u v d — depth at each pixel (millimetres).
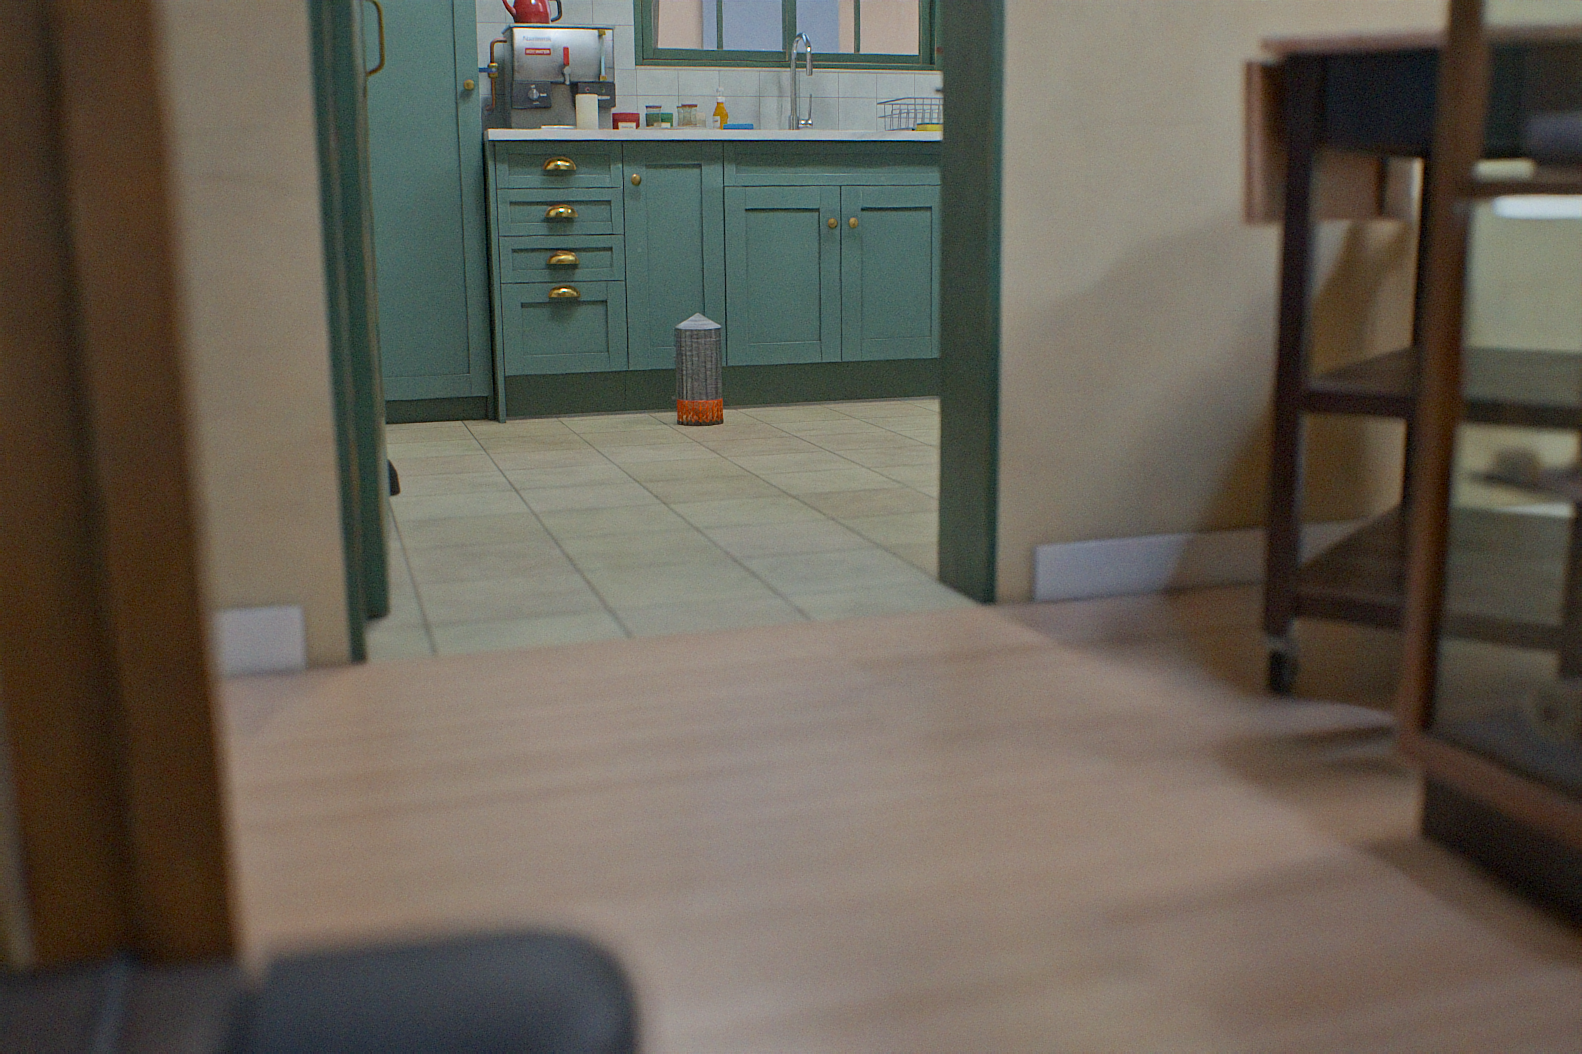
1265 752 1848
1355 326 2673
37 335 1065
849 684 2138
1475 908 1424
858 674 2183
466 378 4868
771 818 1667
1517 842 1453
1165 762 1820
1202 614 2482
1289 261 1911
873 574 2782
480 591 2687
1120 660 2235
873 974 1322
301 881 1516
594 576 2790
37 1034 1057
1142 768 1802
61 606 1103
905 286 5175
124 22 1021
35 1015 1082
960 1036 1219
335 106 2338
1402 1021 1227
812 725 1969
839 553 2956
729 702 2065
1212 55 2492
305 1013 680
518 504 3491
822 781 1774
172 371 1073
